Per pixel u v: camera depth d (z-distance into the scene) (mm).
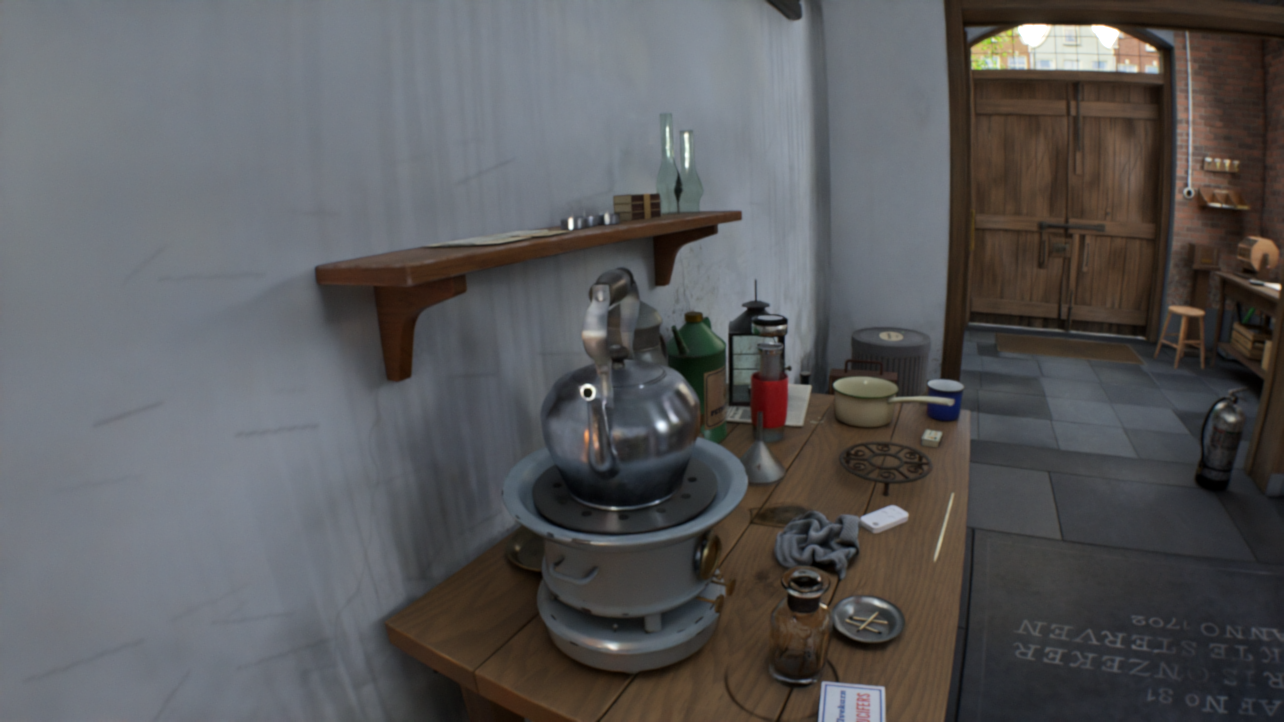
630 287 656
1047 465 2615
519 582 807
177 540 507
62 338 406
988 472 2635
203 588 531
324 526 665
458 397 848
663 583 598
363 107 659
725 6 1557
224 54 502
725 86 1588
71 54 375
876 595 717
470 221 836
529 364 980
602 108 1089
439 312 803
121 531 457
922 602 690
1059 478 2478
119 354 454
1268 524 1752
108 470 447
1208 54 3474
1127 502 2174
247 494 577
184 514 515
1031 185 4861
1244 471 2186
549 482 677
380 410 730
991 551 2034
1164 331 3903
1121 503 2177
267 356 591
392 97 693
